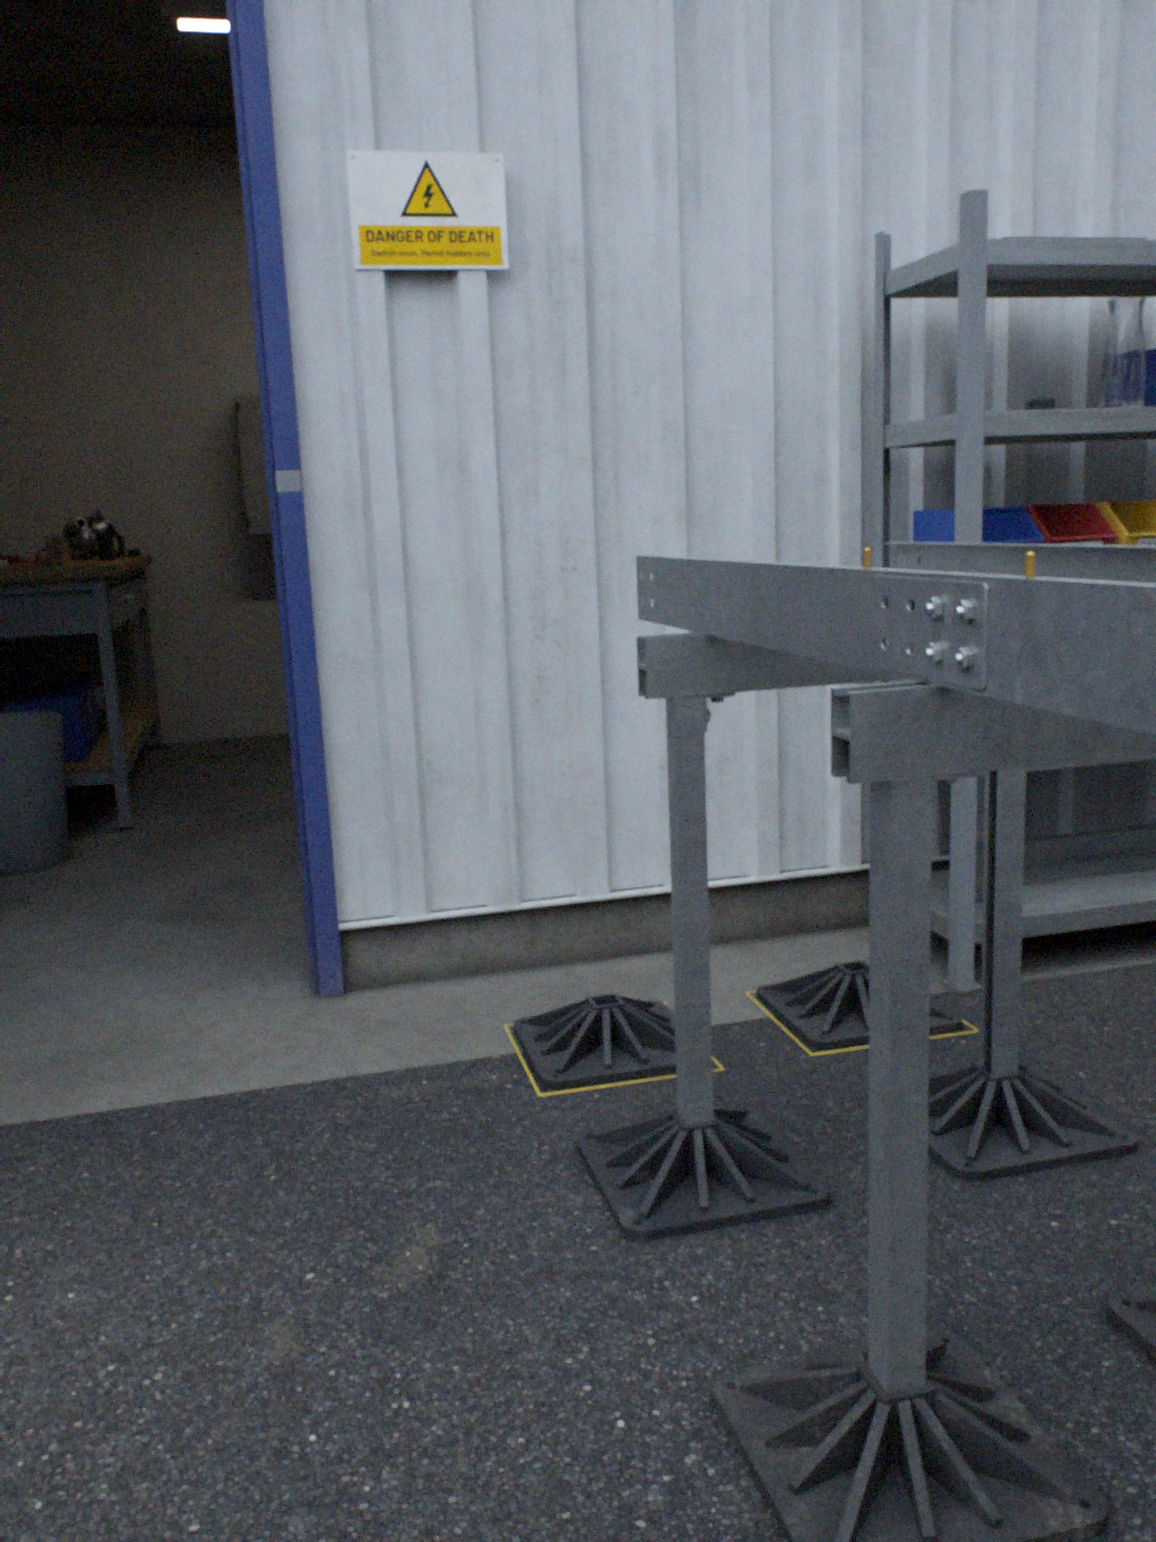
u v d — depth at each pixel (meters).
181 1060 2.400
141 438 5.777
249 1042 2.470
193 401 5.802
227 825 4.305
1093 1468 1.295
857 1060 2.270
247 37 2.333
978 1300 1.575
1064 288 2.726
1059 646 0.977
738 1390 1.410
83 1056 2.439
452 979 2.761
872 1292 1.298
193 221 5.670
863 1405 1.290
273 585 6.029
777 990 2.565
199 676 6.022
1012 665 1.040
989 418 2.362
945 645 1.134
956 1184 1.844
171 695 6.007
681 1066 1.867
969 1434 1.272
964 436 2.358
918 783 1.170
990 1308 1.559
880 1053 1.233
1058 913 2.590
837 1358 1.455
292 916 3.261
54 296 5.591
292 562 2.516
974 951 2.790
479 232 2.490
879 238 2.597
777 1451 1.316
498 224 2.496
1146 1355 1.461
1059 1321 1.528
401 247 2.461
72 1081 2.329
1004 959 1.947
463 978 2.764
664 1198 1.804
